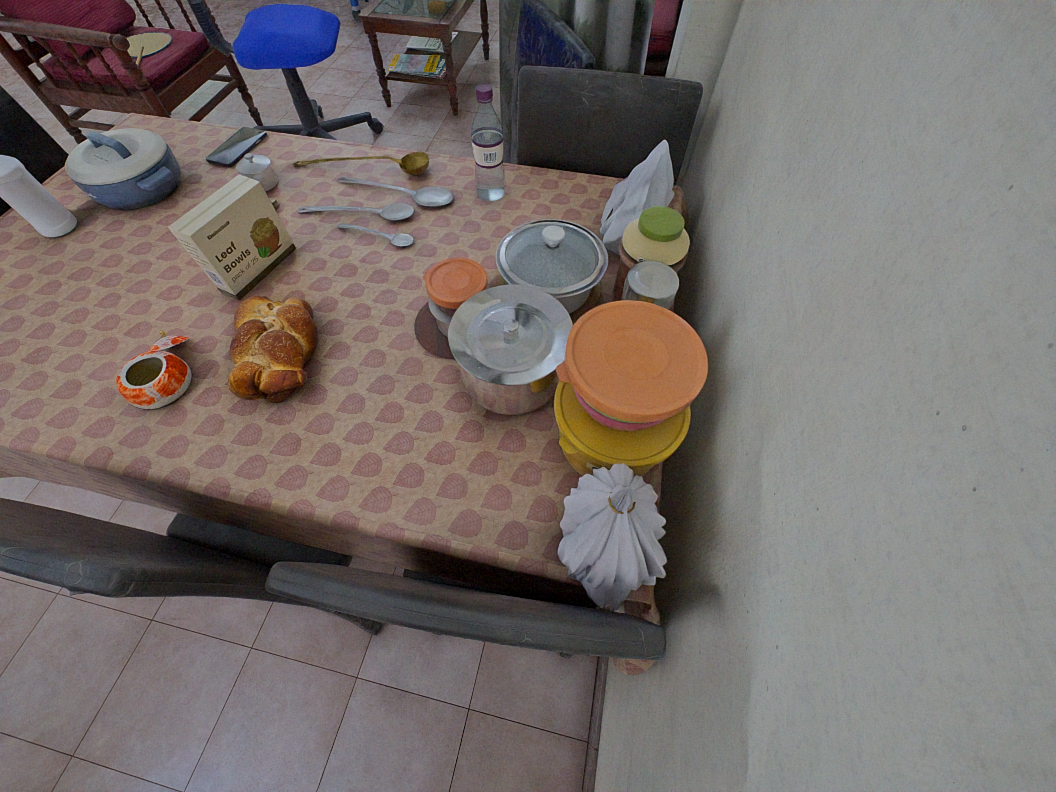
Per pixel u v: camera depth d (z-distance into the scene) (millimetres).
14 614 1253
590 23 1262
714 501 589
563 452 660
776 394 468
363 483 666
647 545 458
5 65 2902
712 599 532
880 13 407
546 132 1037
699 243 993
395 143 2440
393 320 827
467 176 1052
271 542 912
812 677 322
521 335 646
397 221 970
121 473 679
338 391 748
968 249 258
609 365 495
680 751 539
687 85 923
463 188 1029
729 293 700
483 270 734
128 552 522
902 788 233
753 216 656
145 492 778
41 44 1866
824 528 342
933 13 331
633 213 858
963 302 254
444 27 2207
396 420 720
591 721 1123
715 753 448
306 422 718
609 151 1043
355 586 431
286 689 1162
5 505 598
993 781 191
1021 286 221
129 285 873
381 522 637
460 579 821
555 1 1252
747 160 743
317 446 697
